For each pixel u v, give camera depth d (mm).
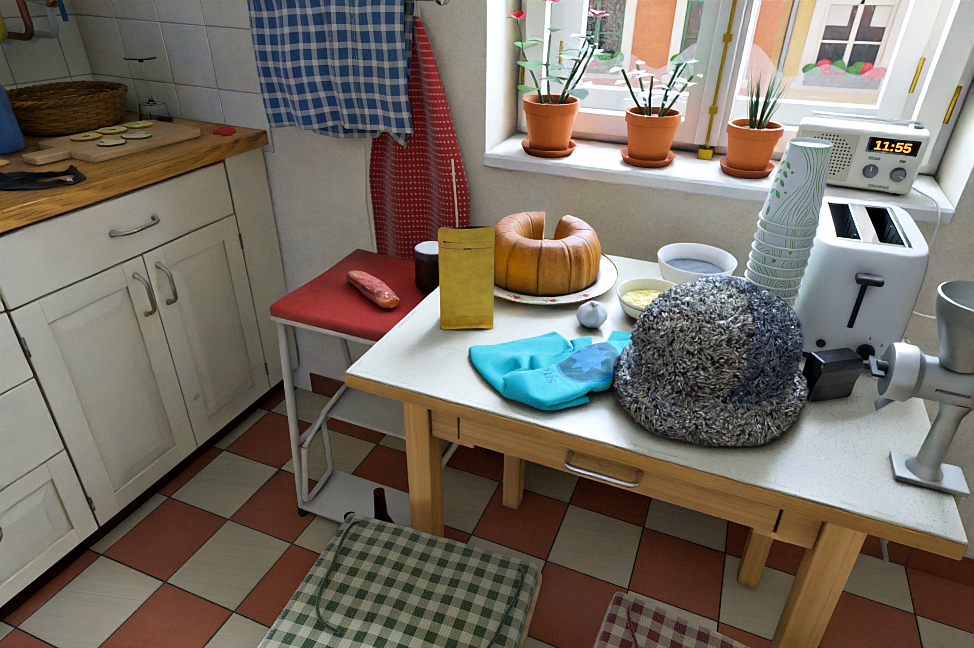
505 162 1455
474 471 1823
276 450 1890
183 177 1517
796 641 898
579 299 1115
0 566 1308
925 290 1271
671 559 1568
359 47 1402
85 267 1335
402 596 904
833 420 865
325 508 1628
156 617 1418
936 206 1171
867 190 1258
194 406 1702
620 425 846
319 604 892
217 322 1718
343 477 1705
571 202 1471
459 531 1632
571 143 1502
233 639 1373
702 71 1386
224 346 1761
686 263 1225
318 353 2053
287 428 1978
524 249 1110
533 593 953
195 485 1764
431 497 1068
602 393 908
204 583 1493
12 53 1658
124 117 1793
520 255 1113
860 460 797
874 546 1572
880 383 745
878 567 1564
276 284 1910
